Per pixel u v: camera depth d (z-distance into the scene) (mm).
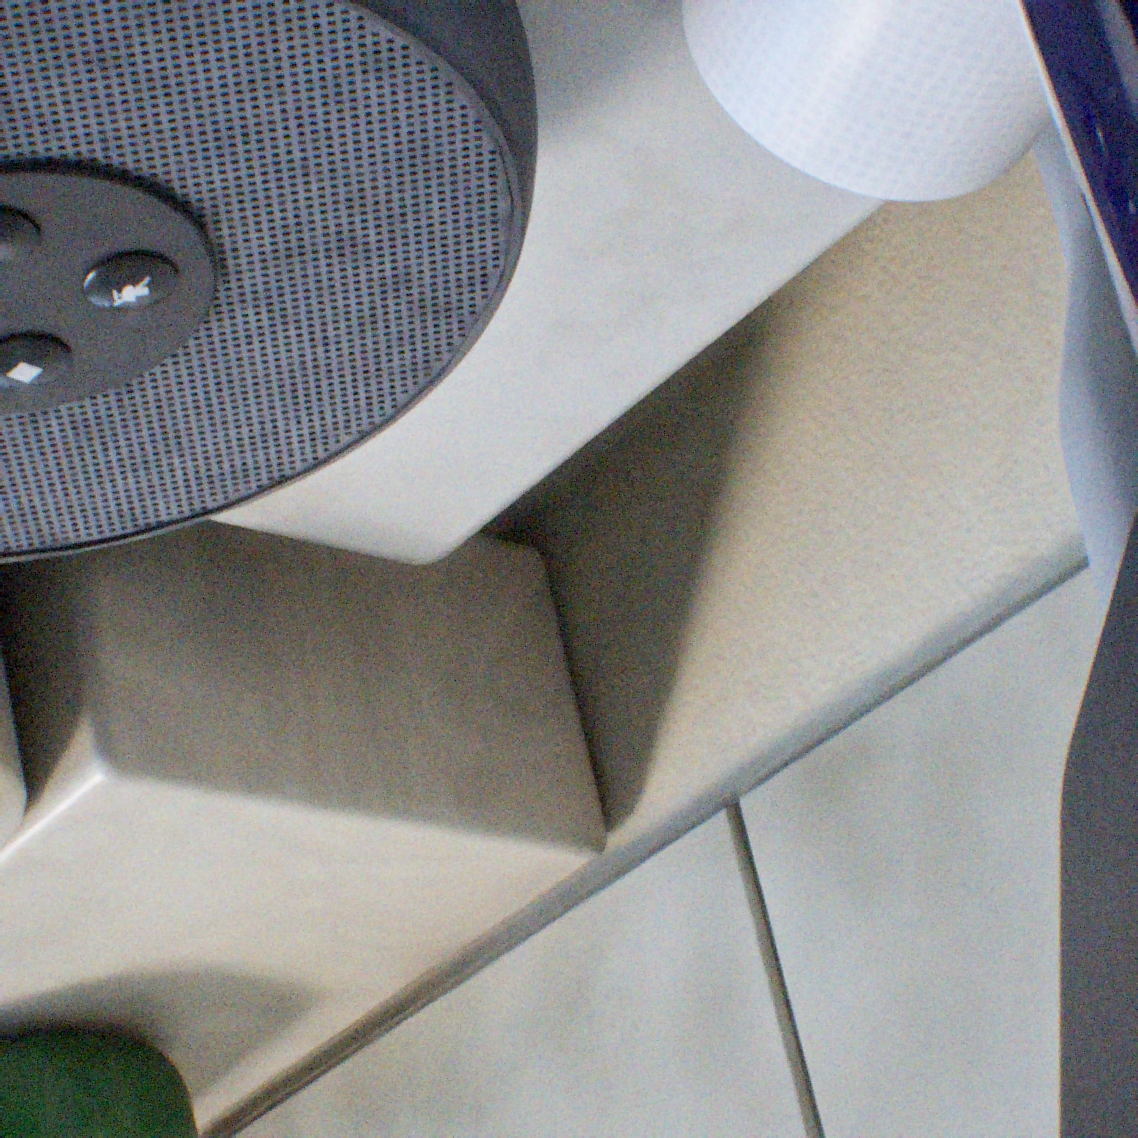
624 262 434
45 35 318
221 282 361
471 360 448
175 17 320
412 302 372
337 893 521
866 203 434
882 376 506
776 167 422
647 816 529
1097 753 102
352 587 520
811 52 340
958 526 488
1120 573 102
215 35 324
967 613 484
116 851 490
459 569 539
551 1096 524
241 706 490
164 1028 555
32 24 317
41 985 528
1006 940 457
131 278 352
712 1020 499
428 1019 551
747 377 530
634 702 537
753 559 521
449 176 352
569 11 386
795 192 428
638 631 539
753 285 446
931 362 499
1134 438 385
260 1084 588
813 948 486
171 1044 562
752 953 495
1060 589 461
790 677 510
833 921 483
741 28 347
